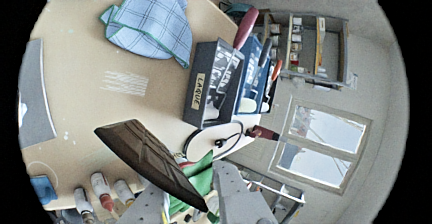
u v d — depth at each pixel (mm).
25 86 62
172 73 308
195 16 306
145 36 212
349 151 1212
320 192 1334
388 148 621
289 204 1595
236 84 434
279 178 1757
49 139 110
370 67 949
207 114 393
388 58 695
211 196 729
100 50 168
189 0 274
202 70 327
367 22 666
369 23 651
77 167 161
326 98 1416
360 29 862
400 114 491
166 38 242
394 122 598
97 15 139
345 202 1031
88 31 139
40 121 94
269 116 1814
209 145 514
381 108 856
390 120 692
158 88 289
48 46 87
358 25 830
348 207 966
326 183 1361
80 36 130
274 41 1659
